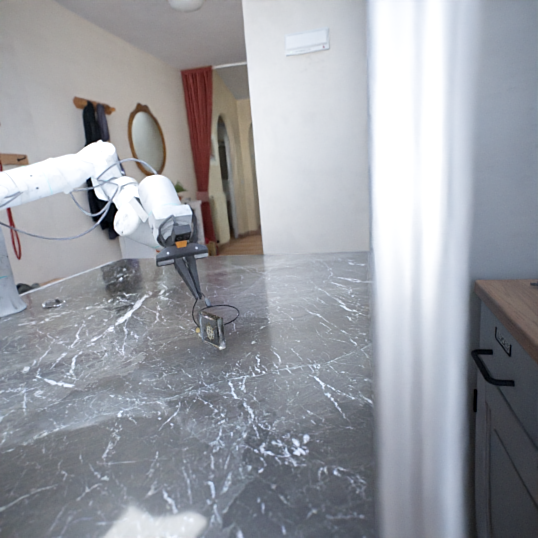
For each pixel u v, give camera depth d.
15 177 1.201
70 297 1.421
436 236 0.120
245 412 0.632
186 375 0.770
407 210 0.124
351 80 2.274
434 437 0.135
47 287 1.605
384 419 0.138
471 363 0.888
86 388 0.755
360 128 2.321
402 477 0.147
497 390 0.692
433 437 0.135
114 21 3.473
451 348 0.127
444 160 0.115
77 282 1.649
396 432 0.138
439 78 0.110
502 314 0.627
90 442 0.593
